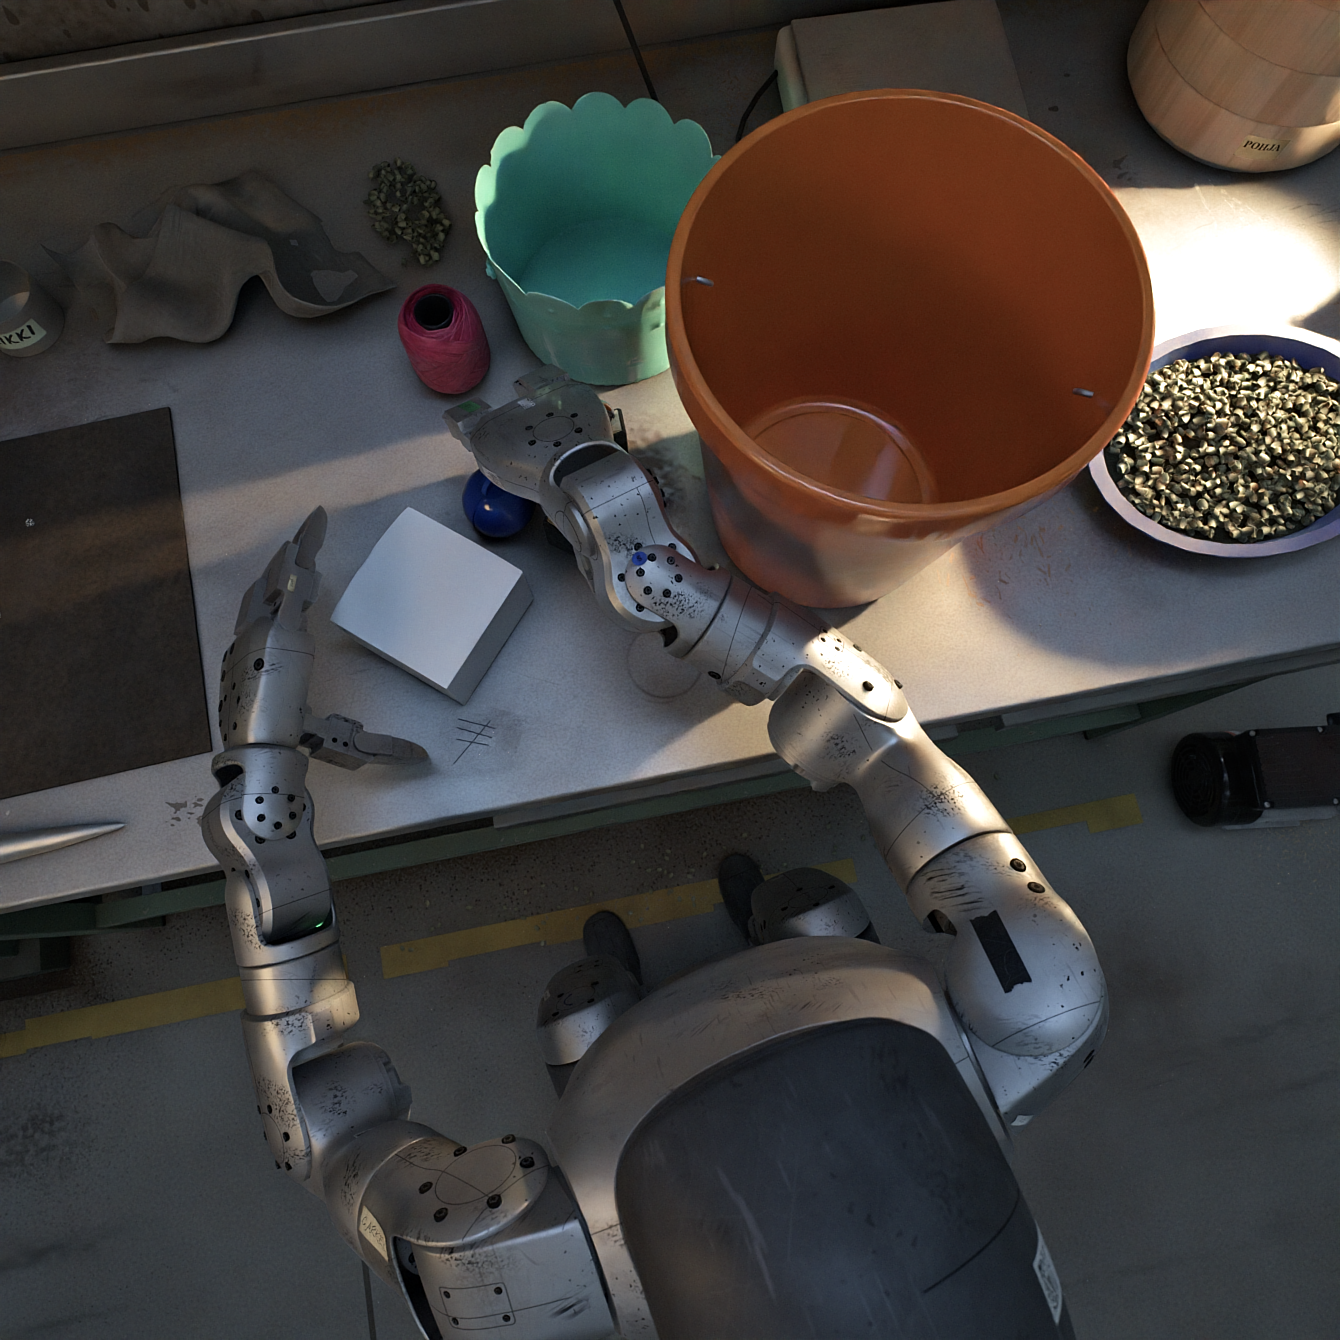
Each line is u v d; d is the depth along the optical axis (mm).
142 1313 1392
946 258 621
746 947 812
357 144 852
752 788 1376
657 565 515
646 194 797
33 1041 1480
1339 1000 1494
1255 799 1381
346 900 1531
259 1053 549
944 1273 227
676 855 1548
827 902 848
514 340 805
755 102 845
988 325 636
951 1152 245
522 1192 417
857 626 745
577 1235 402
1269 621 745
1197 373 761
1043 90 865
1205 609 748
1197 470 740
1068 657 739
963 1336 222
